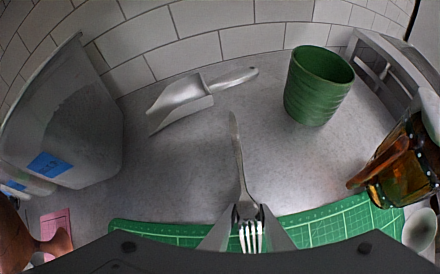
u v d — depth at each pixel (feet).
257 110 0.753
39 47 0.369
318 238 0.413
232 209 0.452
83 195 0.621
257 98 0.794
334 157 0.571
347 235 0.385
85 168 0.504
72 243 0.459
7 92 0.333
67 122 0.445
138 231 0.507
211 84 0.722
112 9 0.489
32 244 0.202
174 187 0.607
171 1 0.582
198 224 0.521
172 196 0.588
